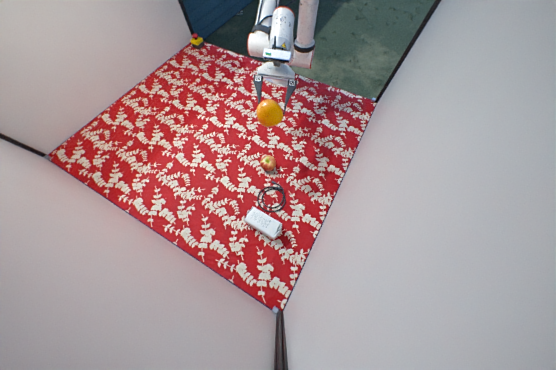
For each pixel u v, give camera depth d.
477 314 0.092
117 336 0.217
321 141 1.031
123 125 1.098
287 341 0.423
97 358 0.181
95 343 0.194
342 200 0.637
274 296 0.720
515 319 0.078
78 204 0.587
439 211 0.154
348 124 1.080
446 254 0.127
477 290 0.097
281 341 0.432
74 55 0.938
